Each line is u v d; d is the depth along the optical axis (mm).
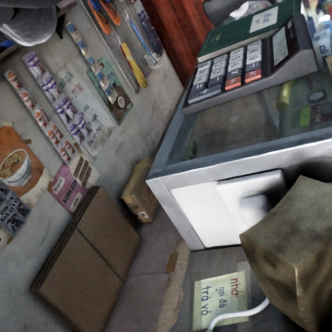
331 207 345
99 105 1946
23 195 1414
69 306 1421
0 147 1369
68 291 1431
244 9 859
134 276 1725
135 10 2522
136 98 2298
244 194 462
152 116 2430
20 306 1312
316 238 328
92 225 1616
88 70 1929
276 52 552
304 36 518
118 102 2112
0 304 1248
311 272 322
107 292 1616
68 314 1409
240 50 634
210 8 858
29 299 1350
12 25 91
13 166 1401
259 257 352
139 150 2207
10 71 1467
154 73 2579
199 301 502
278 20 690
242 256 528
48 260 1421
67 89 1754
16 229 1341
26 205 1415
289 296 339
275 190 446
